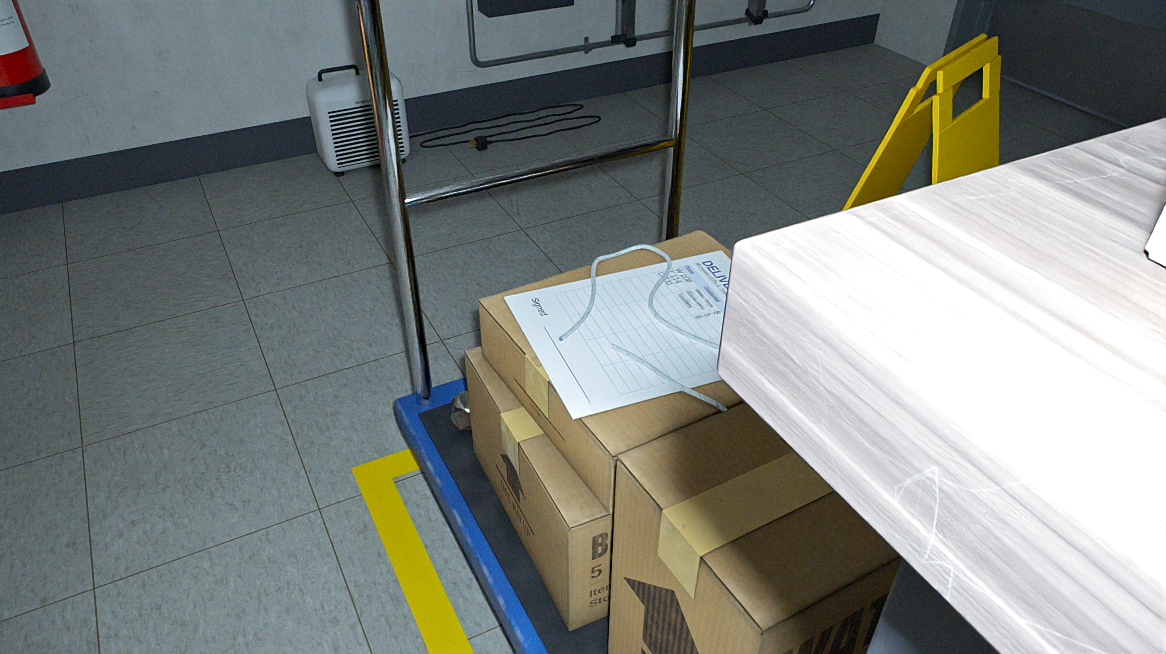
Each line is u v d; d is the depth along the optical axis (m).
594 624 0.918
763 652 0.580
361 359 1.545
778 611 0.571
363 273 1.771
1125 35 2.294
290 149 2.190
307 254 1.829
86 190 2.015
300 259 1.813
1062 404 0.110
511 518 1.019
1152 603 0.091
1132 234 0.145
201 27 1.944
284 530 1.231
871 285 0.132
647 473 0.670
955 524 0.114
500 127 2.361
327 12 2.054
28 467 1.327
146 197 2.028
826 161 2.203
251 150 2.145
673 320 0.925
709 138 2.311
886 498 0.125
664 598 0.685
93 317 1.643
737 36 2.661
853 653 0.672
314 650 1.078
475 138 2.232
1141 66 2.280
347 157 2.086
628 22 2.229
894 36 2.857
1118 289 0.131
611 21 2.426
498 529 1.021
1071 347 0.120
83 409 1.434
